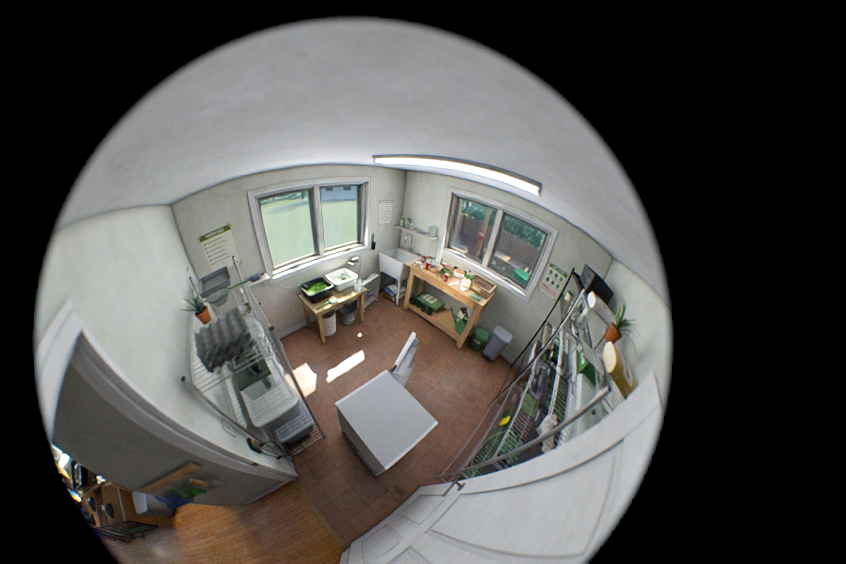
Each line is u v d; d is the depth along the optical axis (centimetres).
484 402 208.7
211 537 95.5
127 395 25.6
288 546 108.6
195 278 152.8
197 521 103.7
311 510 137.6
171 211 98.9
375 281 334.7
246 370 98.4
